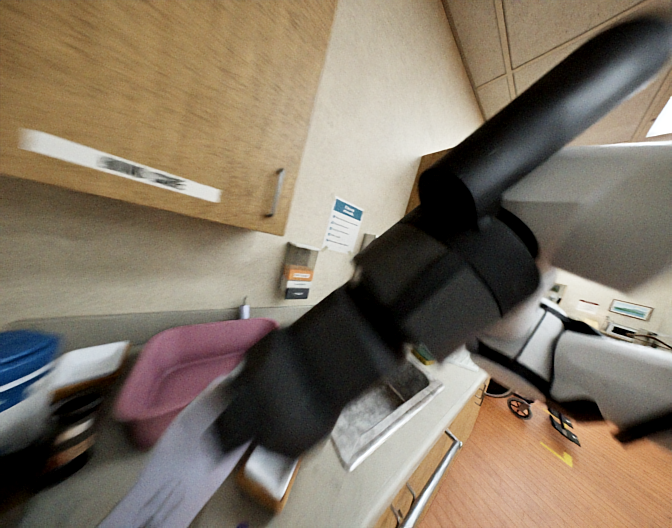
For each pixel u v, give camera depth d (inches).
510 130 2.70
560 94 2.66
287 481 11.52
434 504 39.27
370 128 33.90
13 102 7.80
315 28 13.71
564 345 8.17
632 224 2.62
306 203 29.60
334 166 31.15
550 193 3.10
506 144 2.67
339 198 33.28
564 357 7.95
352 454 15.33
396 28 32.28
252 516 11.03
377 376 2.94
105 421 13.55
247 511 11.16
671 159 2.56
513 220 3.39
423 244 3.34
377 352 3.02
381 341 3.45
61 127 8.47
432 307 2.98
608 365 7.10
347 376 2.99
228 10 10.78
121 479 11.23
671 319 141.88
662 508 54.71
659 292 153.51
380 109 34.28
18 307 15.99
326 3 13.79
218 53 10.90
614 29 2.79
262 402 2.61
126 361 18.25
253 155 13.14
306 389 3.02
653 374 6.41
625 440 6.88
